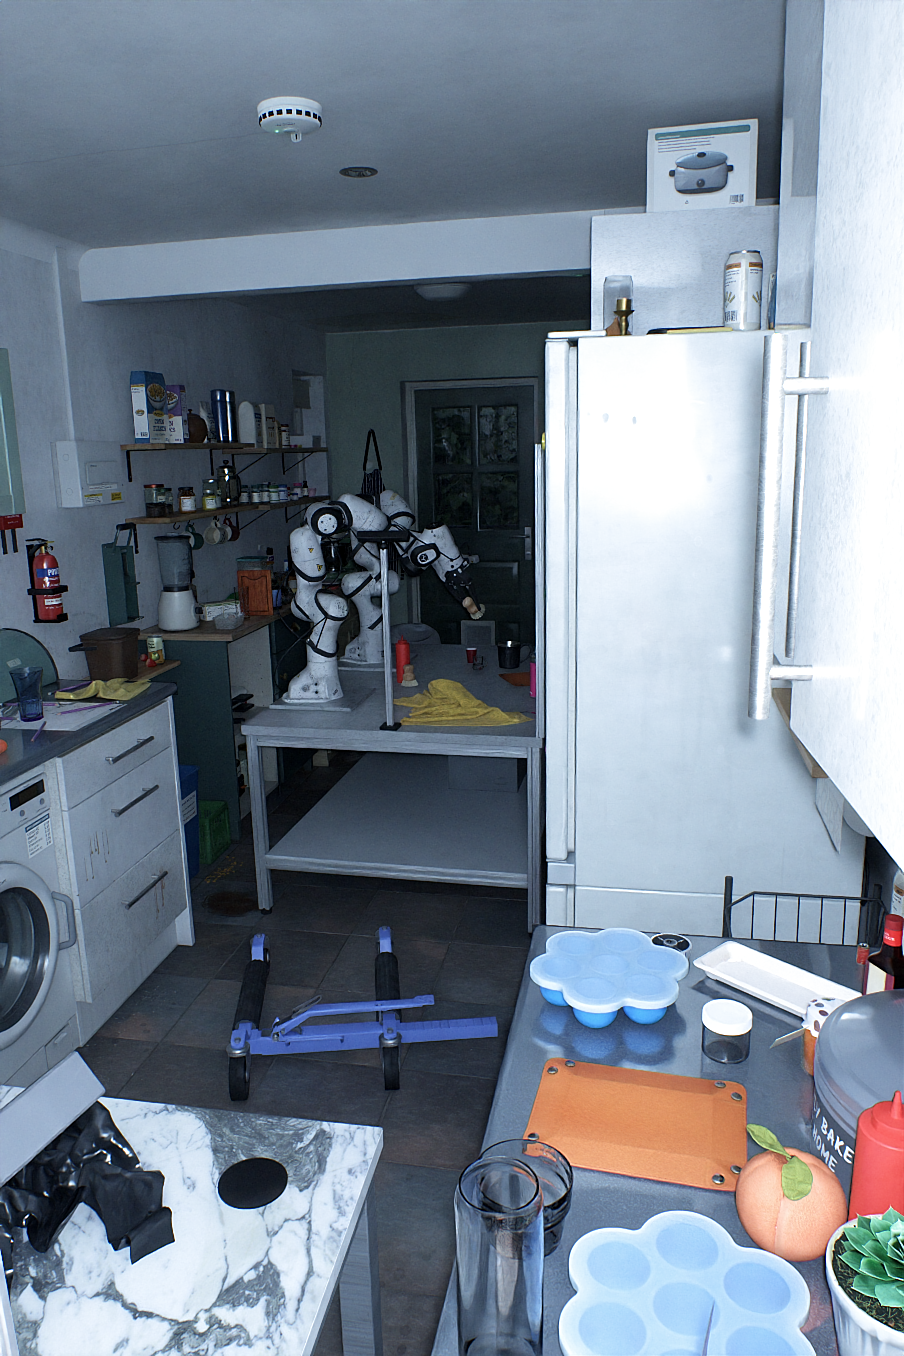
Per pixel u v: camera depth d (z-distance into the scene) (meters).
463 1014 2.853
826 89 0.587
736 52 1.913
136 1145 1.093
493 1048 2.686
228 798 4.147
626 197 3.050
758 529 0.614
